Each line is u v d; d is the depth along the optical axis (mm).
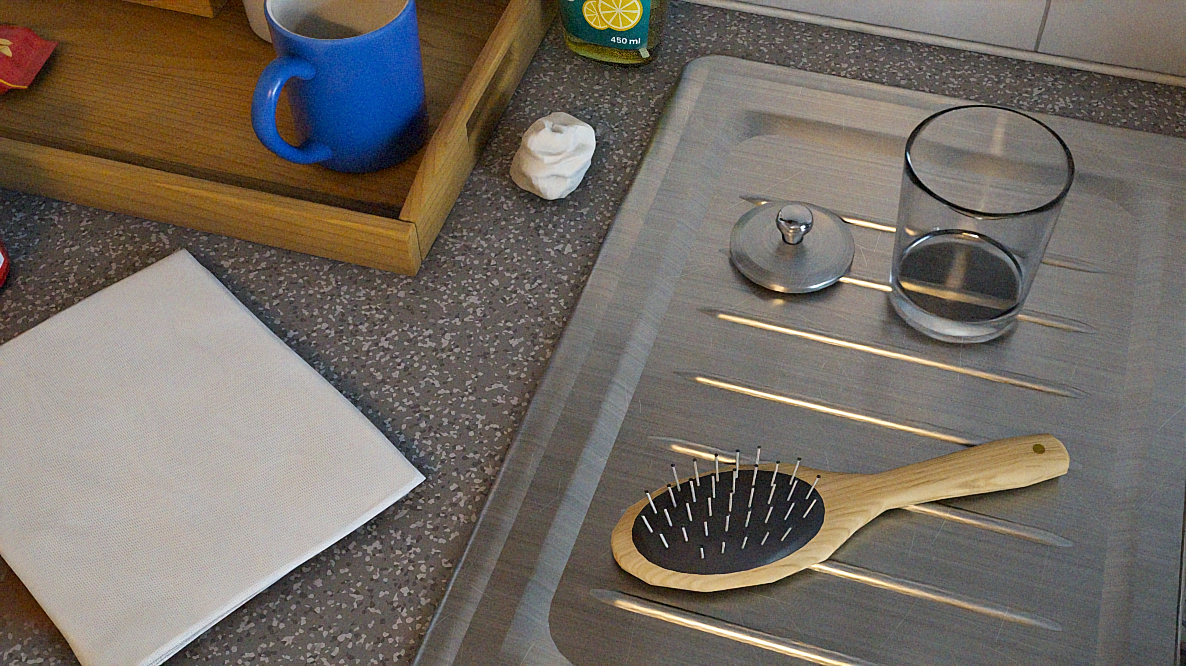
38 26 904
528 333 735
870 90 852
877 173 815
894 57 878
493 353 726
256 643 619
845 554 647
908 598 631
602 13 840
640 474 679
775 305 749
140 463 670
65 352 717
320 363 725
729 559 628
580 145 780
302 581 639
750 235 770
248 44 887
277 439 678
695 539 633
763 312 746
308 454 672
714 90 858
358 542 652
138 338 723
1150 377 703
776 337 734
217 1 905
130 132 834
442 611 623
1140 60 855
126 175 774
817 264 755
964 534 653
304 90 762
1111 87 854
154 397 697
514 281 760
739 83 862
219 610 617
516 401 705
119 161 817
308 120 780
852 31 897
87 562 635
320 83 753
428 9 907
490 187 809
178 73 869
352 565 644
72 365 712
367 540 653
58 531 646
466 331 737
